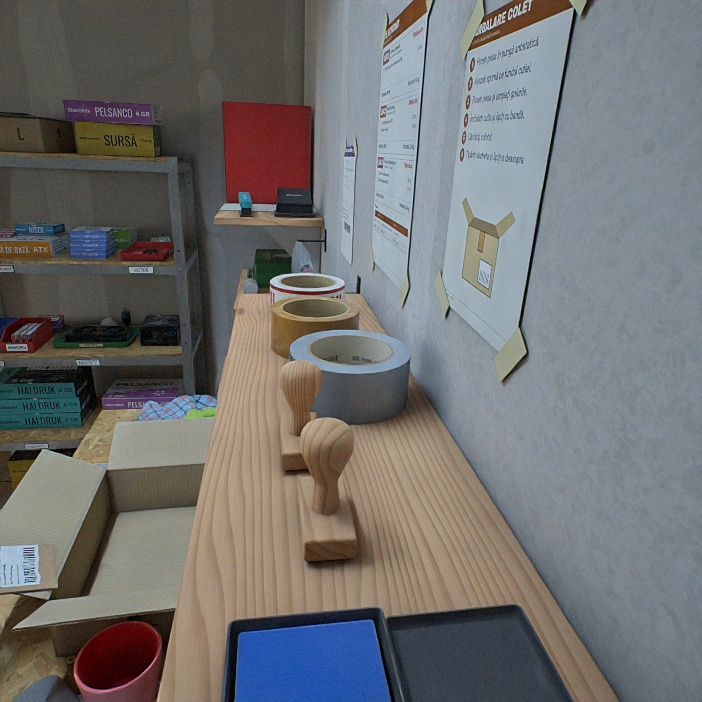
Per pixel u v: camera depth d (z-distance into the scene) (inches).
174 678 8.89
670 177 7.72
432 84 18.84
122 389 91.00
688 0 7.34
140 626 29.14
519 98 12.18
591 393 9.72
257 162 68.35
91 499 37.75
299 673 8.48
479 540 12.41
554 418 11.01
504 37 12.90
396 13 23.92
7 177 84.38
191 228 91.01
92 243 77.19
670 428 7.80
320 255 62.34
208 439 44.45
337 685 8.32
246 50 83.10
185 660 9.20
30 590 29.23
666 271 7.83
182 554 38.95
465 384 16.07
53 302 92.49
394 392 17.72
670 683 7.87
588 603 9.91
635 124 8.44
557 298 10.82
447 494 14.06
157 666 27.37
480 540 12.42
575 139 10.10
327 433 11.23
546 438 11.34
